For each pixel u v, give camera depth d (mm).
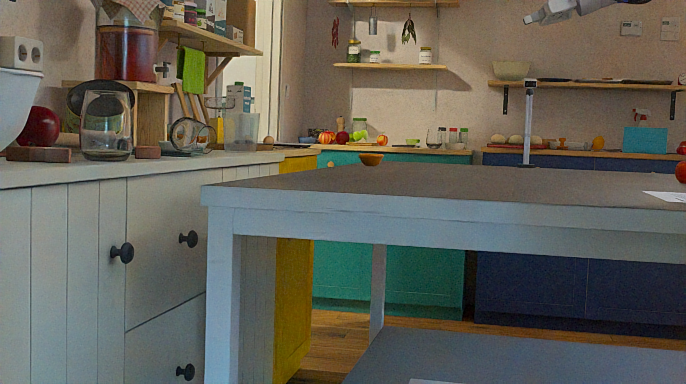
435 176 1924
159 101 2197
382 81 4555
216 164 1688
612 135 4327
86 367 1210
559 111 4373
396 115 4552
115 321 1297
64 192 1124
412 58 4512
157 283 1452
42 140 1366
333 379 3072
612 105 4316
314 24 4610
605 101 4322
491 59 4426
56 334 1121
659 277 3864
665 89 4104
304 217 1302
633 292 3893
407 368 2442
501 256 4008
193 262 1621
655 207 1218
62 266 1128
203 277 1681
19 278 1026
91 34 2238
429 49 4418
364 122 4592
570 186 1711
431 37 4483
